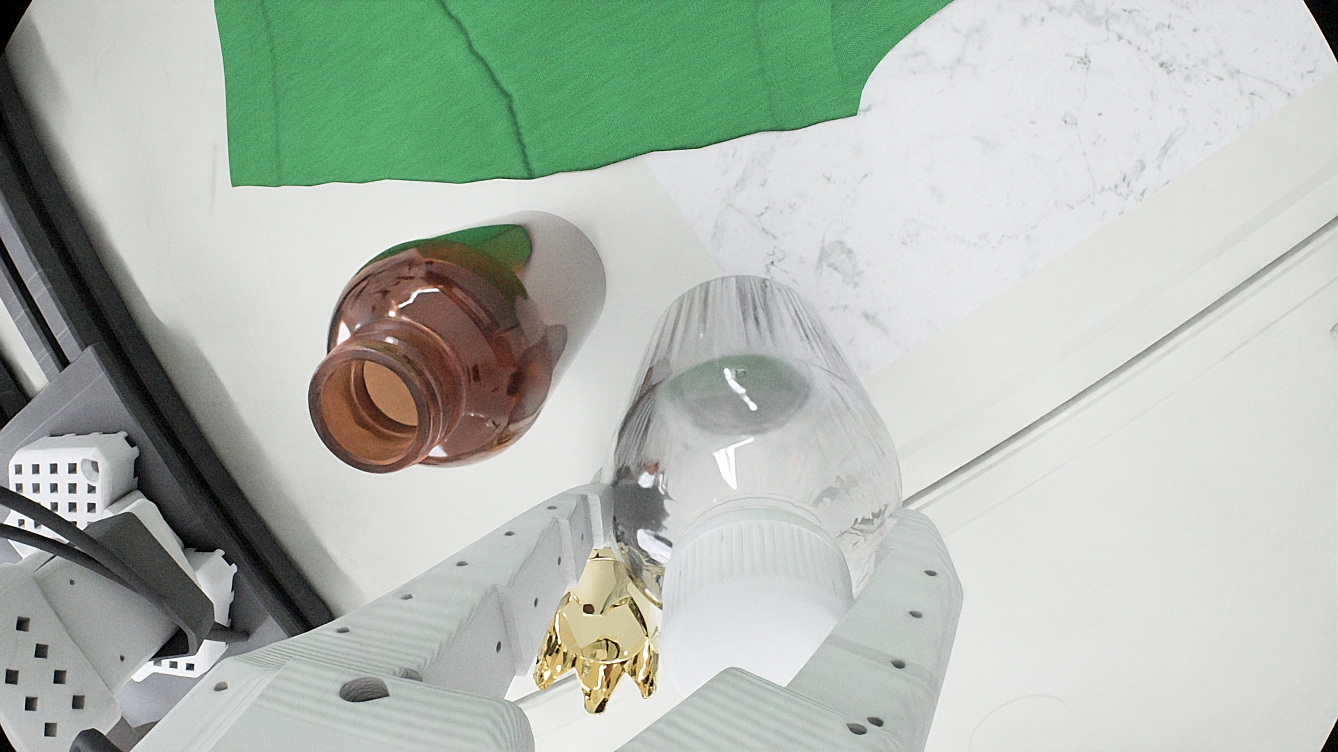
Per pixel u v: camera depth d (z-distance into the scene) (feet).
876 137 0.609
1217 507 0.726
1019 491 0.727
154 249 0.691
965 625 0.802
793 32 0.574
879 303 0.665
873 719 0.192
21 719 0.353
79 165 0.658
